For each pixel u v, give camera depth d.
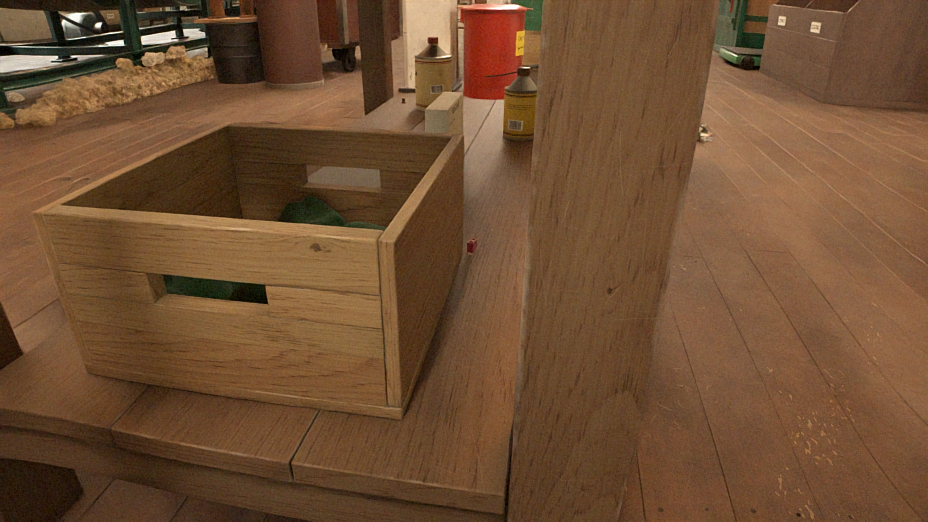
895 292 1.017
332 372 0.428
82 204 0.453
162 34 6.483
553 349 0.312
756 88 3.125
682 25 0.230
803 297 1.004
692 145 0.251
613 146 0.257
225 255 0.397
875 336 0.885
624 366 0.309
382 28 1.549
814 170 1.717
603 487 0.352
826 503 0.590
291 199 0.690
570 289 0.293
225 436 0.421
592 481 0.351
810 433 0.690
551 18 0.238
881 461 0.644
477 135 1.265
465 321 0.567
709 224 1.310
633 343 0.301
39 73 2.638
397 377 0.419
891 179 1.657
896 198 1.502
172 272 0.412
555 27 0.239
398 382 0.421
